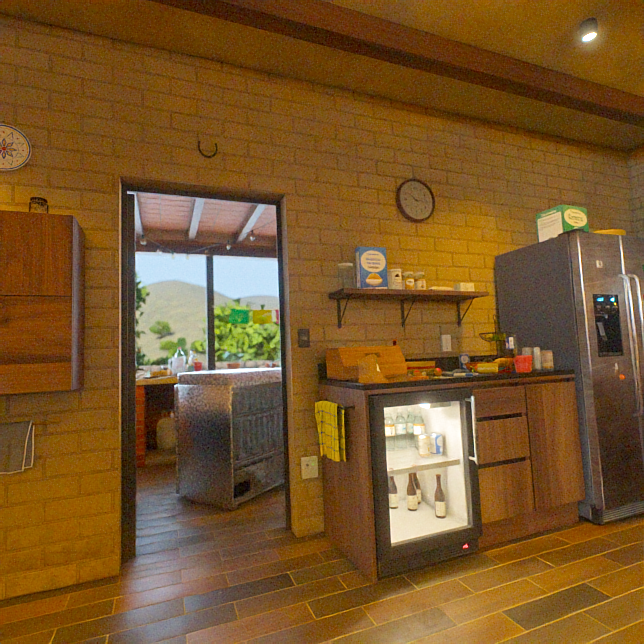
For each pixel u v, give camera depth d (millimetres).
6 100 2067
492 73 2488
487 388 2292
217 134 2449
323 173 2682
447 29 2323
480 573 1935
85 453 2050
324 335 2580
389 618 1635
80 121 2185
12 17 2112
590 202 3620
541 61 2615
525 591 1778
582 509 2461
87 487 2036
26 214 1795
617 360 2497
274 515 2749
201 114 2425
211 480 2959
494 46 2469
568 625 1551
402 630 1561
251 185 2495
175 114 2369
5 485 1920
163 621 1675
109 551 2046
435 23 2277
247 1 1942
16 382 1724
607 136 3598
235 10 1951
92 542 2023
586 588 1781
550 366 2533
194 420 3086
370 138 2843
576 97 2754
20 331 1746
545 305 2688
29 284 1774
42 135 2111
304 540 2357
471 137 3187
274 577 1974
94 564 2016
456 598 1748
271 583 1923
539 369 2561
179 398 3189
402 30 2266
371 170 2821
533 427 2320
